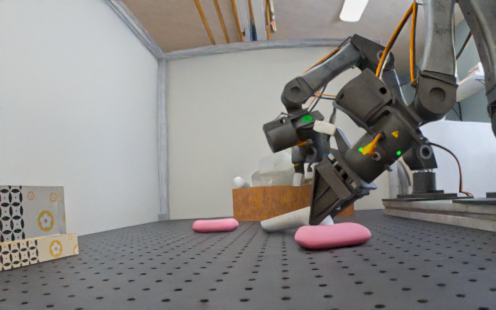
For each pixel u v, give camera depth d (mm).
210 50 1206
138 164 1051
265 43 1201
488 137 1781
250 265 292
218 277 250
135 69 1003
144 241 523
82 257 364
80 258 356
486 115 2073
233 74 1236
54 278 246
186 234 617
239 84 1237
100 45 755
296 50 1219
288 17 2301
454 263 232
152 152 1180
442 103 383
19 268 286
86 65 698
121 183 923
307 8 2162
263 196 909
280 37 2657
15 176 474
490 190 1797
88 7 663
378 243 371
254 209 914
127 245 476
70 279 244
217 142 1252
